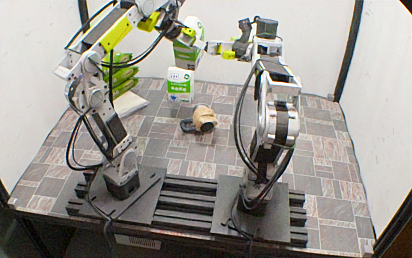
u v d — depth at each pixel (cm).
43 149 119.3
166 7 68.5
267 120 58.9
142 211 93.7
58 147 119.8
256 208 88.9
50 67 116.7
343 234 93.7
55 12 108.7
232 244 93.0
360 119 115.1
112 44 62.9
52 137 124.0
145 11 63.6
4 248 119.8
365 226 95.5
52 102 123.4
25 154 110.3
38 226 146.7
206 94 142.9
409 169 74.9
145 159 114.7
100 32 61.8
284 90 56.6
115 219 91.4
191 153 116.8
